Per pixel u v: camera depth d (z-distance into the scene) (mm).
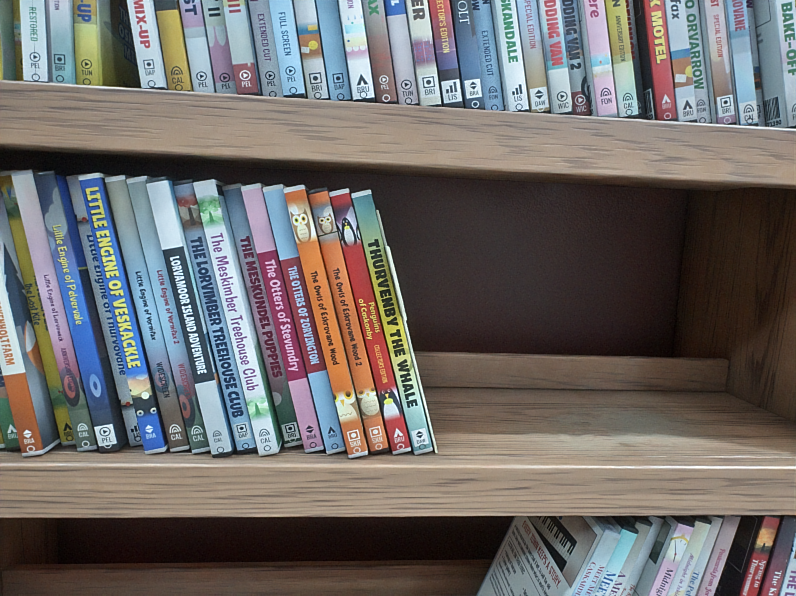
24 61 333
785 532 424
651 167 361
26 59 333
